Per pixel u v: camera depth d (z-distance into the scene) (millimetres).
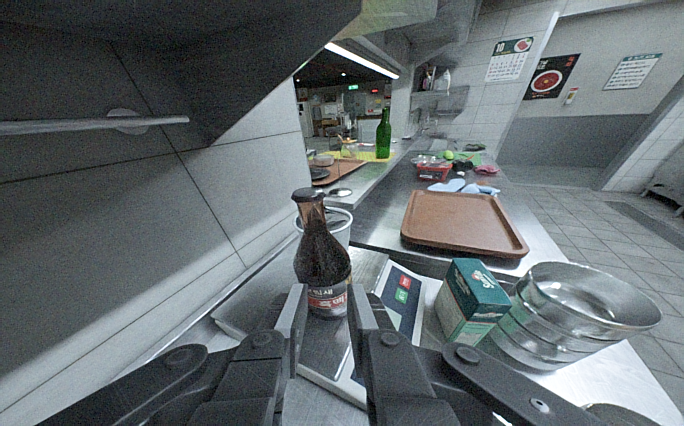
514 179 2971
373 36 755
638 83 2600
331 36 163
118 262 246
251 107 235
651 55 2441
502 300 247
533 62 2038
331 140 8215
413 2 164
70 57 184
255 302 330
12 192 173
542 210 2103
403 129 1714
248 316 308
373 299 90
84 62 191
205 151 308
